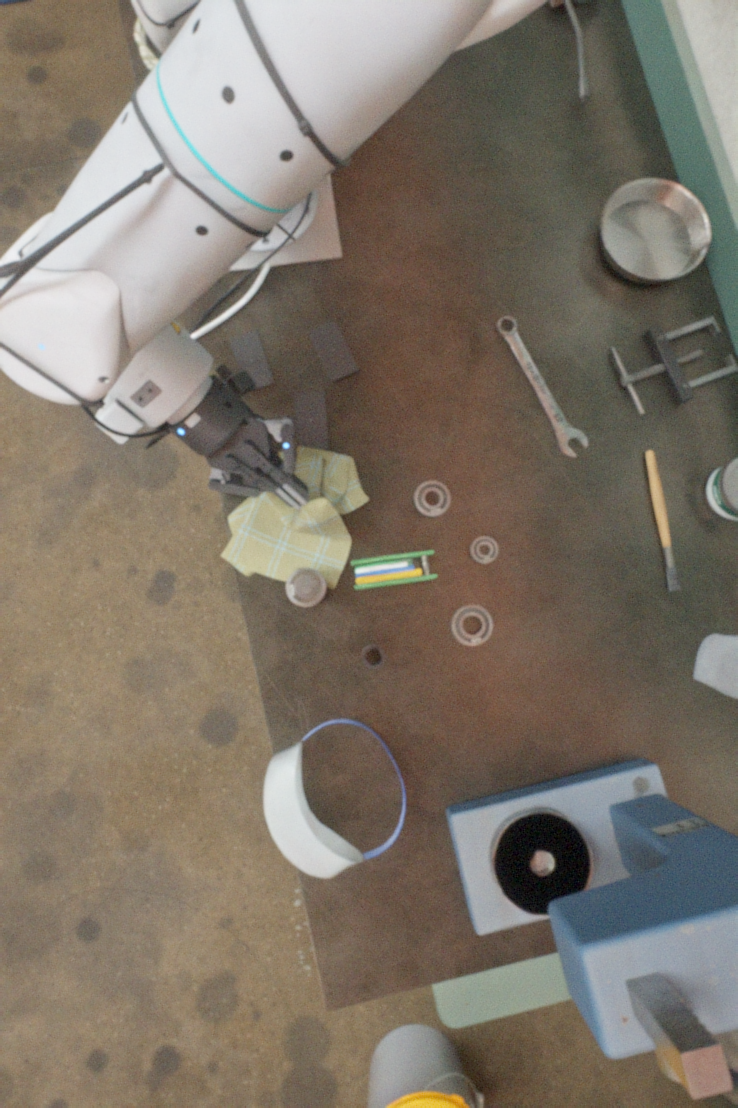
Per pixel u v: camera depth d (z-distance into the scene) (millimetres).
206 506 1784
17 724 1701
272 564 871
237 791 1681
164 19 575
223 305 932
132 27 994
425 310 933
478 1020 1566
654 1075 1593
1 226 1897
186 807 1674
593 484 899
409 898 822
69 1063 1590
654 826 693
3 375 1833
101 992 1612
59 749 1693
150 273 425
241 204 387
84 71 1969
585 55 992
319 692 858
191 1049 1595
